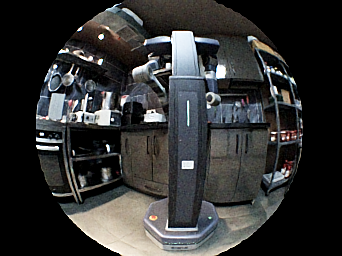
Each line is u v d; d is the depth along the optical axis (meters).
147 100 1.898
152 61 0.627
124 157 1.275
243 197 0.715
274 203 0.388
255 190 0.670
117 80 1.892
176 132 0.432
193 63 0.456
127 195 1.117
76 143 1.137
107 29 0.859
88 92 1.215
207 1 0.449
